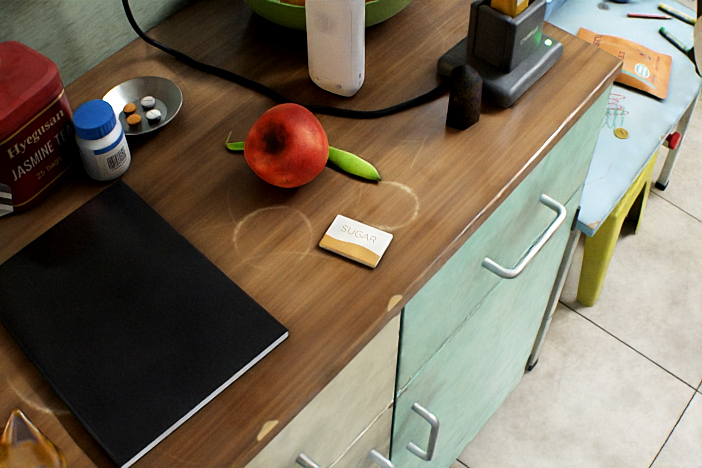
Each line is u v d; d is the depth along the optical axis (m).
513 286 0.962
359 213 0.708
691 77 1.313
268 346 0.615
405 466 1.027
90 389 0.590
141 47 0.863
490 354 1.064
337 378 0.646
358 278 0.665
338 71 0.765
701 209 1.722
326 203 0.716
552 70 0.828
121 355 0.609
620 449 1.370
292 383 0.606
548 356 1.500
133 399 0.585
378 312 0.645
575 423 1.409
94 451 0.568
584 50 0.851
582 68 0.831
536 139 0.763
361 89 0.809
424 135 0.767
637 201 1.651
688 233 1.679
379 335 0.671
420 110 0.789
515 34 0.751
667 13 1.434
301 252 0.683
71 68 0.825
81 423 0.572
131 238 0.682
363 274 0.668
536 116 0.783
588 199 1.137
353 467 0.830
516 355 1.226
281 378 0.608
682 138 1.624
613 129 1.228
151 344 0.616
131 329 0.624
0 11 0.707
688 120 1.582
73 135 0.723
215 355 0.610
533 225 0.888
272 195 0.723
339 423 0.712
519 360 1.272
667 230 1.685
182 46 0.861
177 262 0.665
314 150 0.684
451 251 0.691
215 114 0.790
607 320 1.545
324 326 0.637
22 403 0.592
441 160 0.747
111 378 0.596
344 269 0.671
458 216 0.705
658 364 1.478
